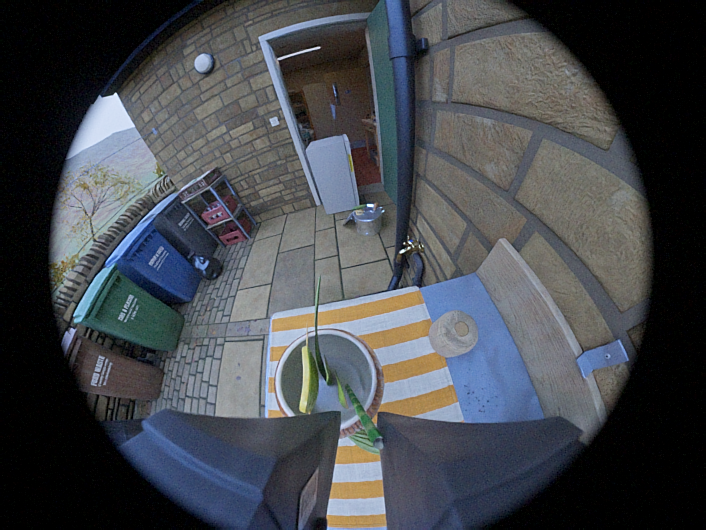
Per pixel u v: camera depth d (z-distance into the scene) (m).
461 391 0.203
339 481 0.141
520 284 0.208
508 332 0.239
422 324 0.294
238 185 1.821
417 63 0.285
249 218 2.245
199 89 0.871
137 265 0.923
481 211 0.301
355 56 2.578
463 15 0.096
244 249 1.991
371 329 0.307
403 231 0.758
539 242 0.177
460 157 0.312
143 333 0.848
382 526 0.078
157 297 1.360
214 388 0.914
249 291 1.505
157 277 1.135
